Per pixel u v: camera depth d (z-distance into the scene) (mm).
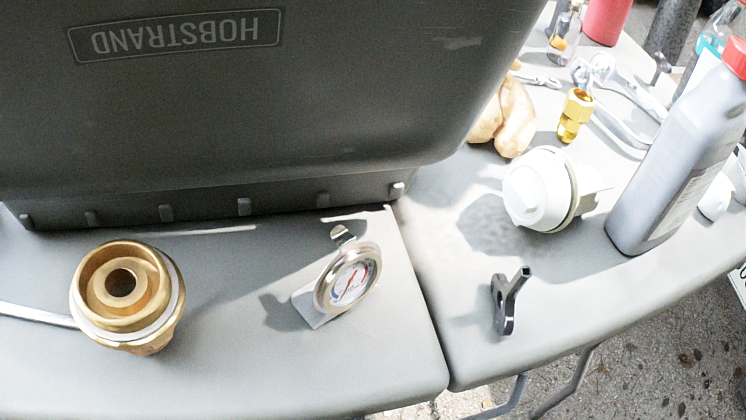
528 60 623
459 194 433
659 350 1037
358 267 320
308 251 378
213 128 273
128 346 241
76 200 340
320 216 405
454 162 463
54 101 225
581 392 971
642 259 381
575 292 356
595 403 944
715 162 305
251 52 226
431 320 353
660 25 2025
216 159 301
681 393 920
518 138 449
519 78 572
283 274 361
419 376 305
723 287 1180
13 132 238
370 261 326
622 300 348
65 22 184
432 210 417
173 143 278
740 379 902
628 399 937
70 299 256
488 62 254
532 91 567
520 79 584
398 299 351
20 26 178
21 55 192
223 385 291
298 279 359
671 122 310
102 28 192
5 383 261
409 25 227
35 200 331
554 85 572
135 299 252
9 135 239
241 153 300
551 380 1006
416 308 345
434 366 310
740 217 425
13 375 267
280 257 372
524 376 328
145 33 201
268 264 367
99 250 269
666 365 997
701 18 3227
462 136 321
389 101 279
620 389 964
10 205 331
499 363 313
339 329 330
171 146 280
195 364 300
